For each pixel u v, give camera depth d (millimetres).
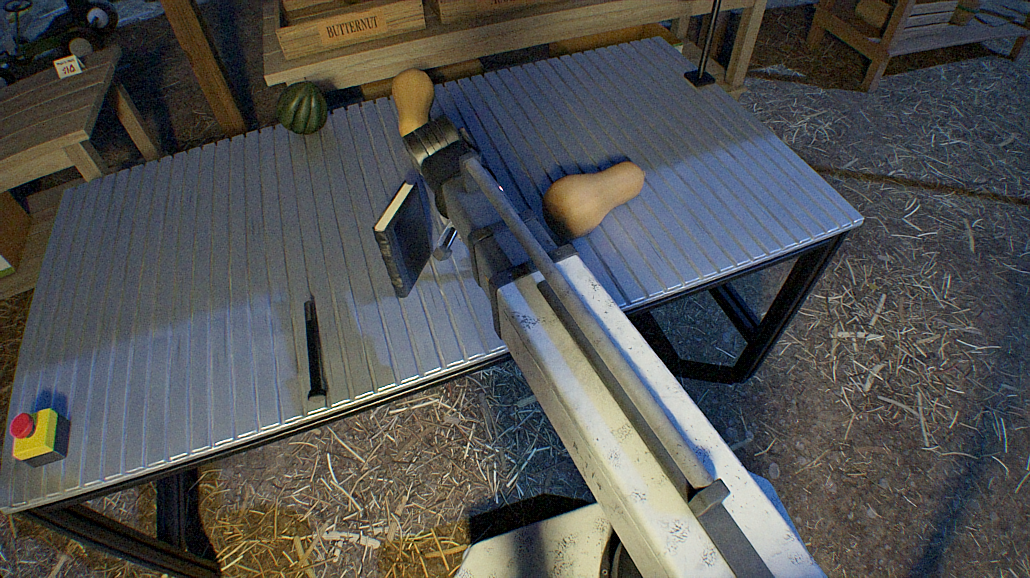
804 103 2483
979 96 2555
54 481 698
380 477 1410
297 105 1137
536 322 456
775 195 1042
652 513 353
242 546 1292
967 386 1502
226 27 3259
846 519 1286
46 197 1898
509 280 484
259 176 1132
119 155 2410
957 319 1662
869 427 1443
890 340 1624
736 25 3015
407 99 1161
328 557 1278
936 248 1868
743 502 355
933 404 1473
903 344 1612
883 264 1827
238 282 939
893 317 1680
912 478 1339
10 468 706
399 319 877
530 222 545
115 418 768
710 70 2273
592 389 414
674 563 332
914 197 2048
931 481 1328
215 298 917
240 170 1147
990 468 1331
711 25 1197
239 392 797
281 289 926
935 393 1496
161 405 783
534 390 493
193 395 794
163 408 780
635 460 377
